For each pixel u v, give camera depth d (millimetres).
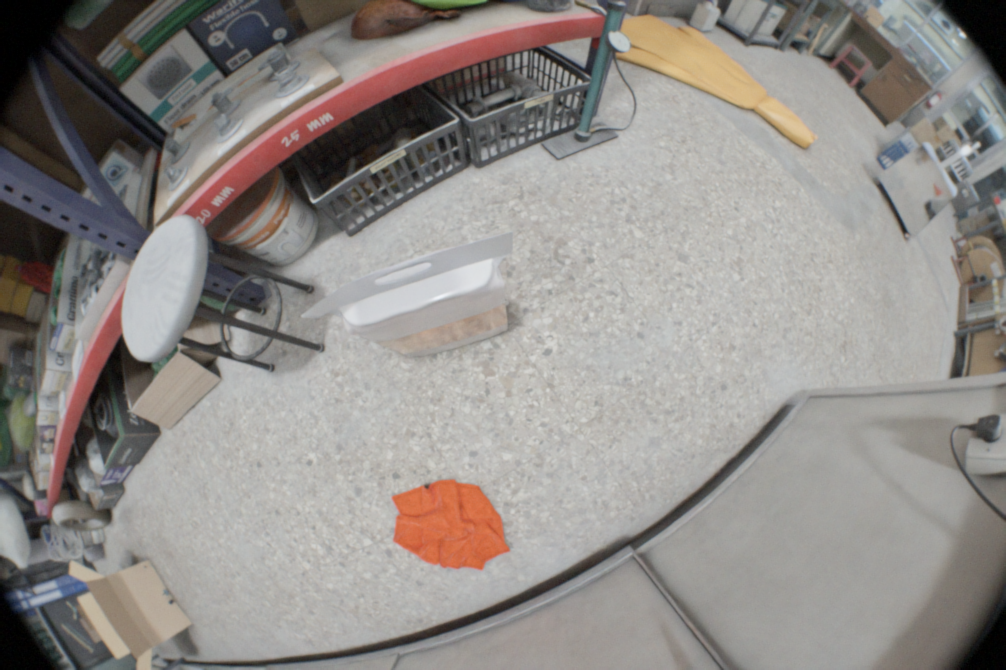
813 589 206
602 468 698
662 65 875
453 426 716
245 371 738
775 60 1023
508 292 761
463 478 698
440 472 700
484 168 817
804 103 943
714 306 753
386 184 691
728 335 741
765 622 219
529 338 744
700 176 818
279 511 678
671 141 839
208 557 637
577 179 810
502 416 718
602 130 824
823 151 875
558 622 468
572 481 694
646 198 801
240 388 730
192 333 637
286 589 635
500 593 648
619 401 720
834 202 823
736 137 855
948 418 167
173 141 328
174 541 637
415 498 687
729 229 789
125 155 330
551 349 740
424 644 530
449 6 398
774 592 256
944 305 757
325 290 768
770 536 365
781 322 745
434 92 644
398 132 714
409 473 699
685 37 939
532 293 760
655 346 739
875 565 148
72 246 295
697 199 803
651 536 639
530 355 738
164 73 243
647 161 823
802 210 809
